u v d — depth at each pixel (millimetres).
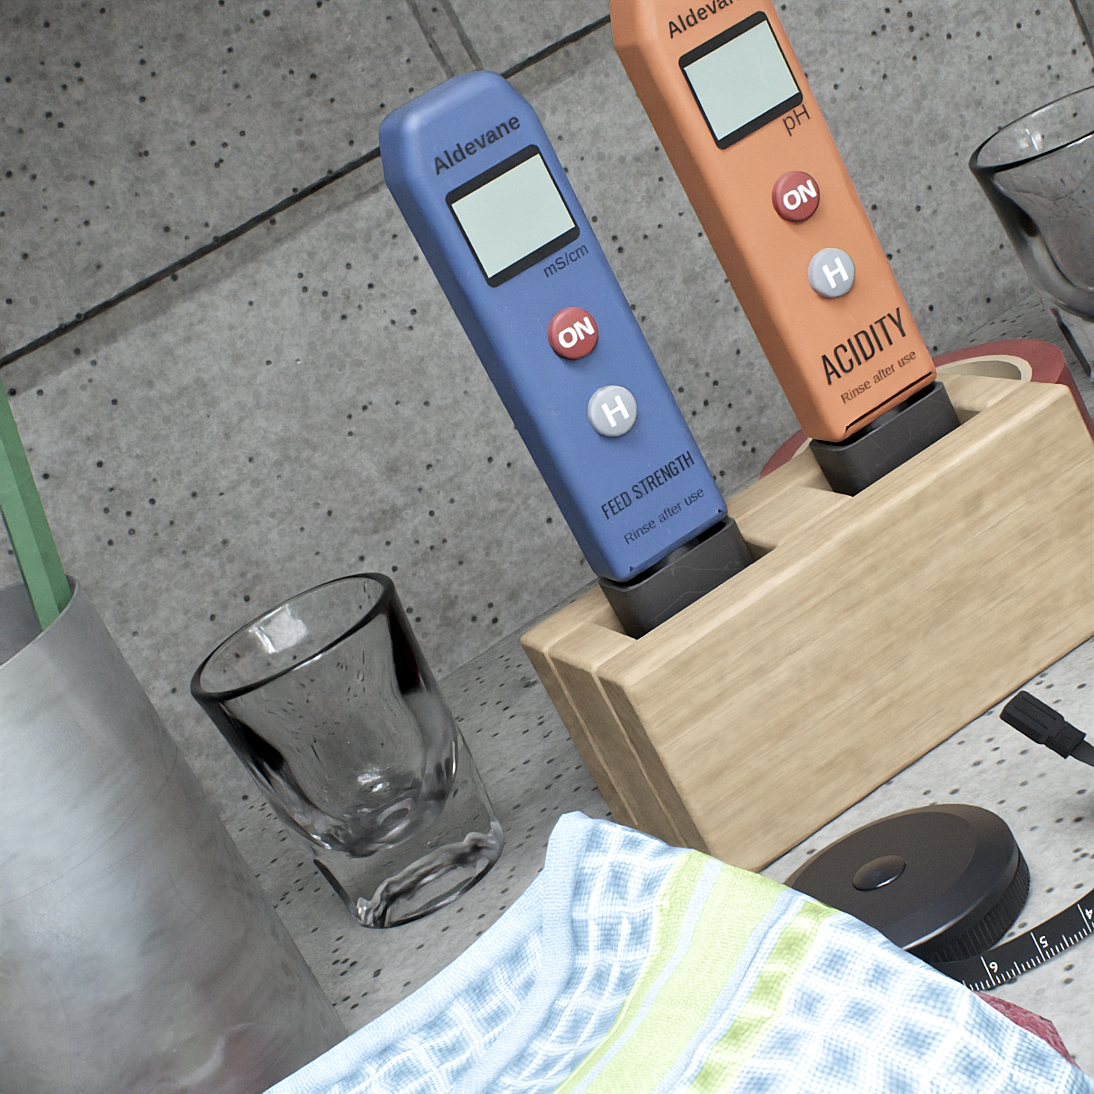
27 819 459
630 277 741
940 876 456
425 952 561
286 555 709
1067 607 540
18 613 516
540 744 641
